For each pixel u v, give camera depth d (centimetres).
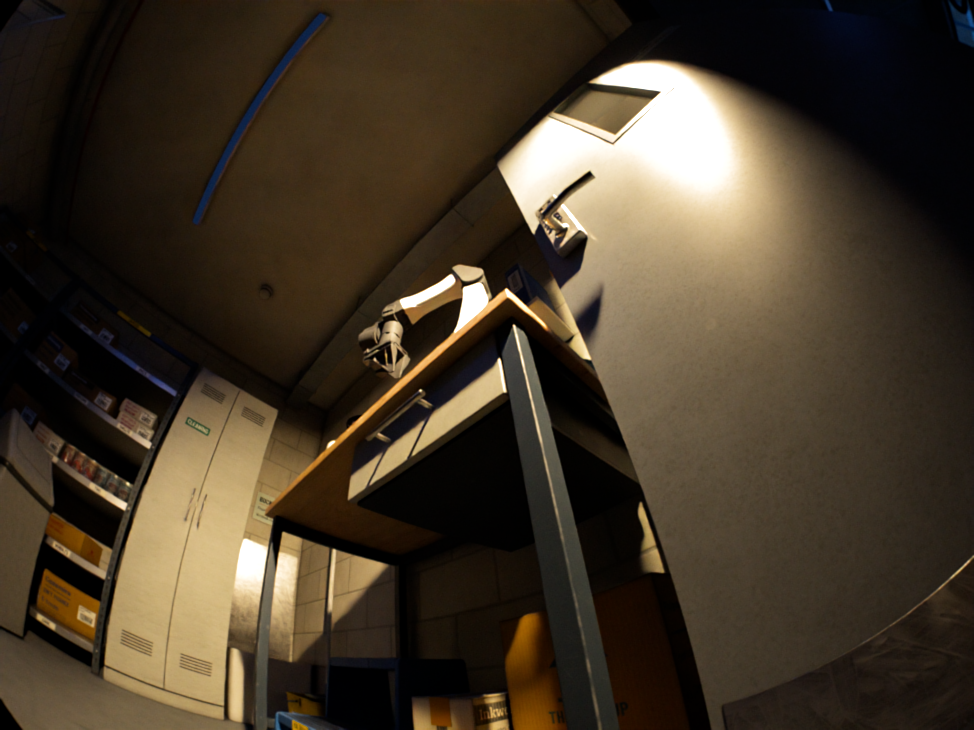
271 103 140.2
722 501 27.6
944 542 9.5
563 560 31.9
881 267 21.0
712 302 37.3
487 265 218.8
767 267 32.6
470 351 63.0
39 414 78.8
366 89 148.0
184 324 221.7
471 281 98.3
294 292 223.7
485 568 107.0
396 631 109.0
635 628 38.5
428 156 179.6
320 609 160.1
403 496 67.7
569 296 59.4
